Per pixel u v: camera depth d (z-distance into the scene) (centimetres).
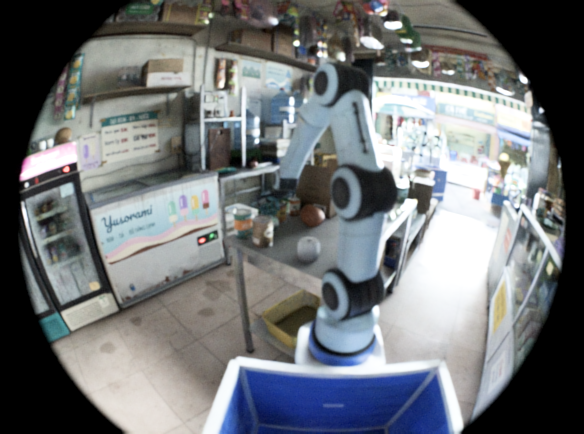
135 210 142.9
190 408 87.2
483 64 222.6
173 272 177.5
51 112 101.1
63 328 97.8
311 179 124.6
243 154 240.3
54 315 92.4
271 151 256.9
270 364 54.1
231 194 280.7
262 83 272.4
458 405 76.3
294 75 310.3
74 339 103.9
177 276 181.0
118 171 172.7
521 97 205.4
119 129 161.8
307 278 80.6
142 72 154.5
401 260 184.5
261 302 177.0
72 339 103.0
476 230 298.9
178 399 90.9
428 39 253.0
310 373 51.6
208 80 216.3
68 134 101.3
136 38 137.1
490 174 465.0
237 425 48.5
